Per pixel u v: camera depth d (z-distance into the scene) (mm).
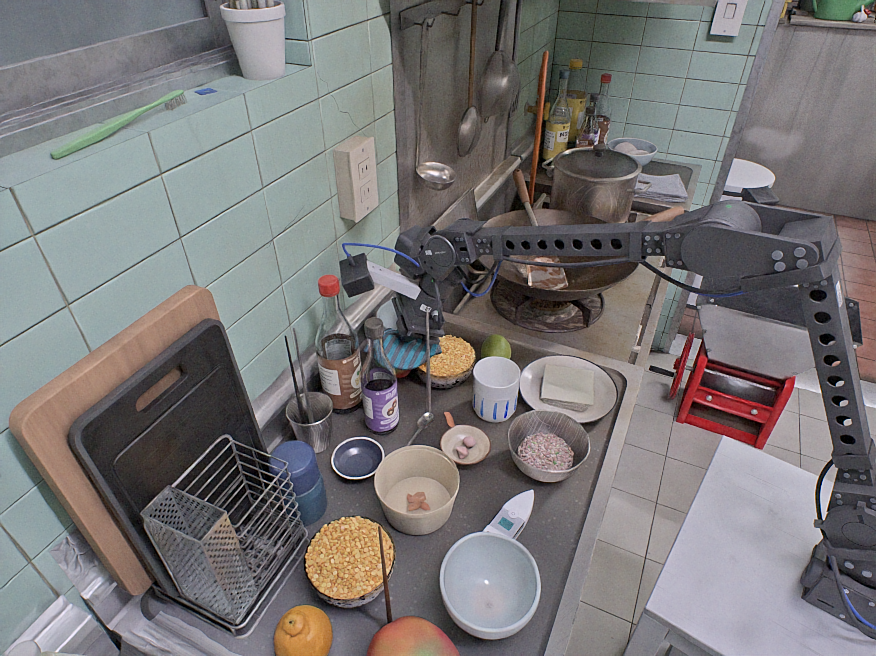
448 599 721
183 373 676
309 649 665
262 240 826
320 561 744
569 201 1479
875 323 2523
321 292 890
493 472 927
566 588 771
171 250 682
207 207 715
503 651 713
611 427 1000
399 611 752
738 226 620
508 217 1389
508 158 1756
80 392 569
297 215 885
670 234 663
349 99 929
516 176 1443
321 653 674
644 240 704
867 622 717
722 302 1929
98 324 618
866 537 689
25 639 638
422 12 1053
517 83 1464
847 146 3133
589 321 1249
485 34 1358
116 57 688
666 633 776
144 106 637
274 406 942
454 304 1430
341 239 1019
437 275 927
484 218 1605
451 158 1369
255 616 744
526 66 1699
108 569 674
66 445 568
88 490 604
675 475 1890
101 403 580
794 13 3120
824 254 577
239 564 678
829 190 3288
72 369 572
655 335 2356
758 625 754
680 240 660
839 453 685
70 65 643
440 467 892
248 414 789
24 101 610
